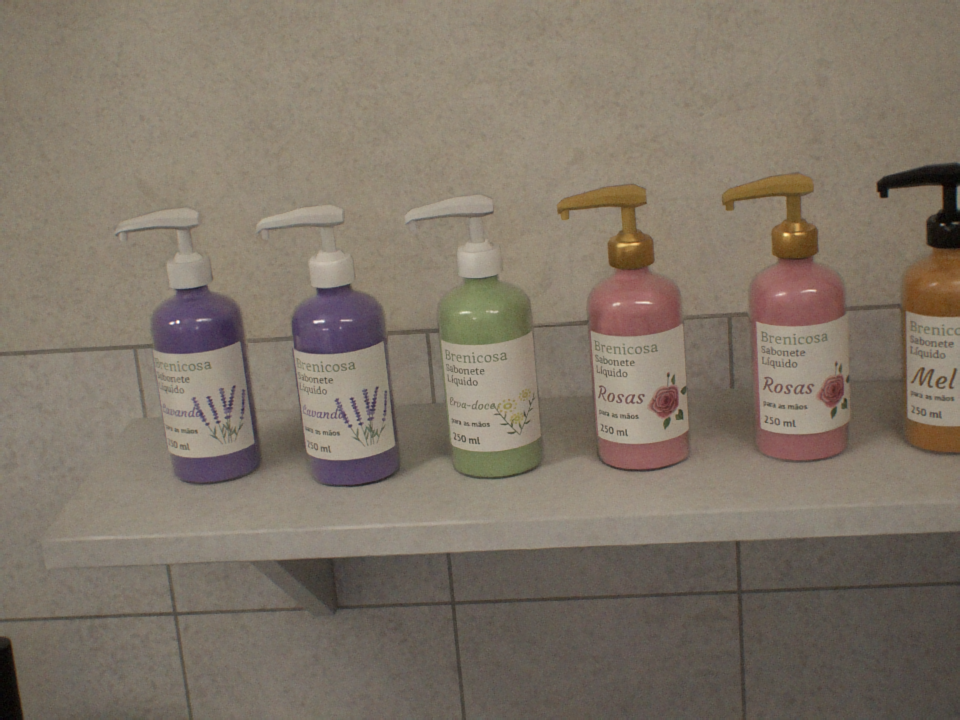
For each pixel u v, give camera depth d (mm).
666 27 1094
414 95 1119
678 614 1217
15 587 1248
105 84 1131
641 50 1099
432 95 1118
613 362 1014
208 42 1117
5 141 1148
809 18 1085
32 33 1124
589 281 1150
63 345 1192
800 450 1025
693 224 1133
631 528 981
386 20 1105
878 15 1082
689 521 977
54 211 1162
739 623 1216
